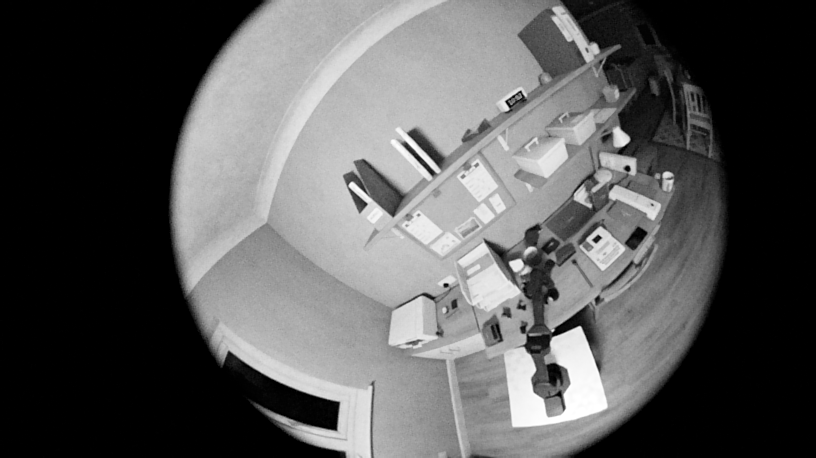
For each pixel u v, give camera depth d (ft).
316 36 0.727
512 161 2.622
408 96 1.932
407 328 2.966
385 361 2.510
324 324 2.163
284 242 2.522
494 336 2.033
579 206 2.729
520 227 3.331
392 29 1.325
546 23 0.970
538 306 1.589
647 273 1.804
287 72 0.839
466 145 1.964
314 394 0.906
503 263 3.267
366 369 2.014
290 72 0.881
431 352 3.034
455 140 2.342
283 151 1.783
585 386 0.730
